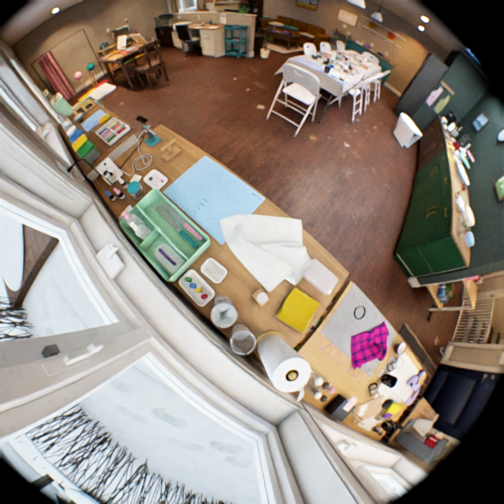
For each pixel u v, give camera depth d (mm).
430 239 971
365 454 297
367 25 1465
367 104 2255
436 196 1072
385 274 1476
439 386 753
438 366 1016
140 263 622
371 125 2085
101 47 2106
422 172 1540
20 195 333
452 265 800
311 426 332
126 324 479
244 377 492
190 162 906
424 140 1786
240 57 2685
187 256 773
